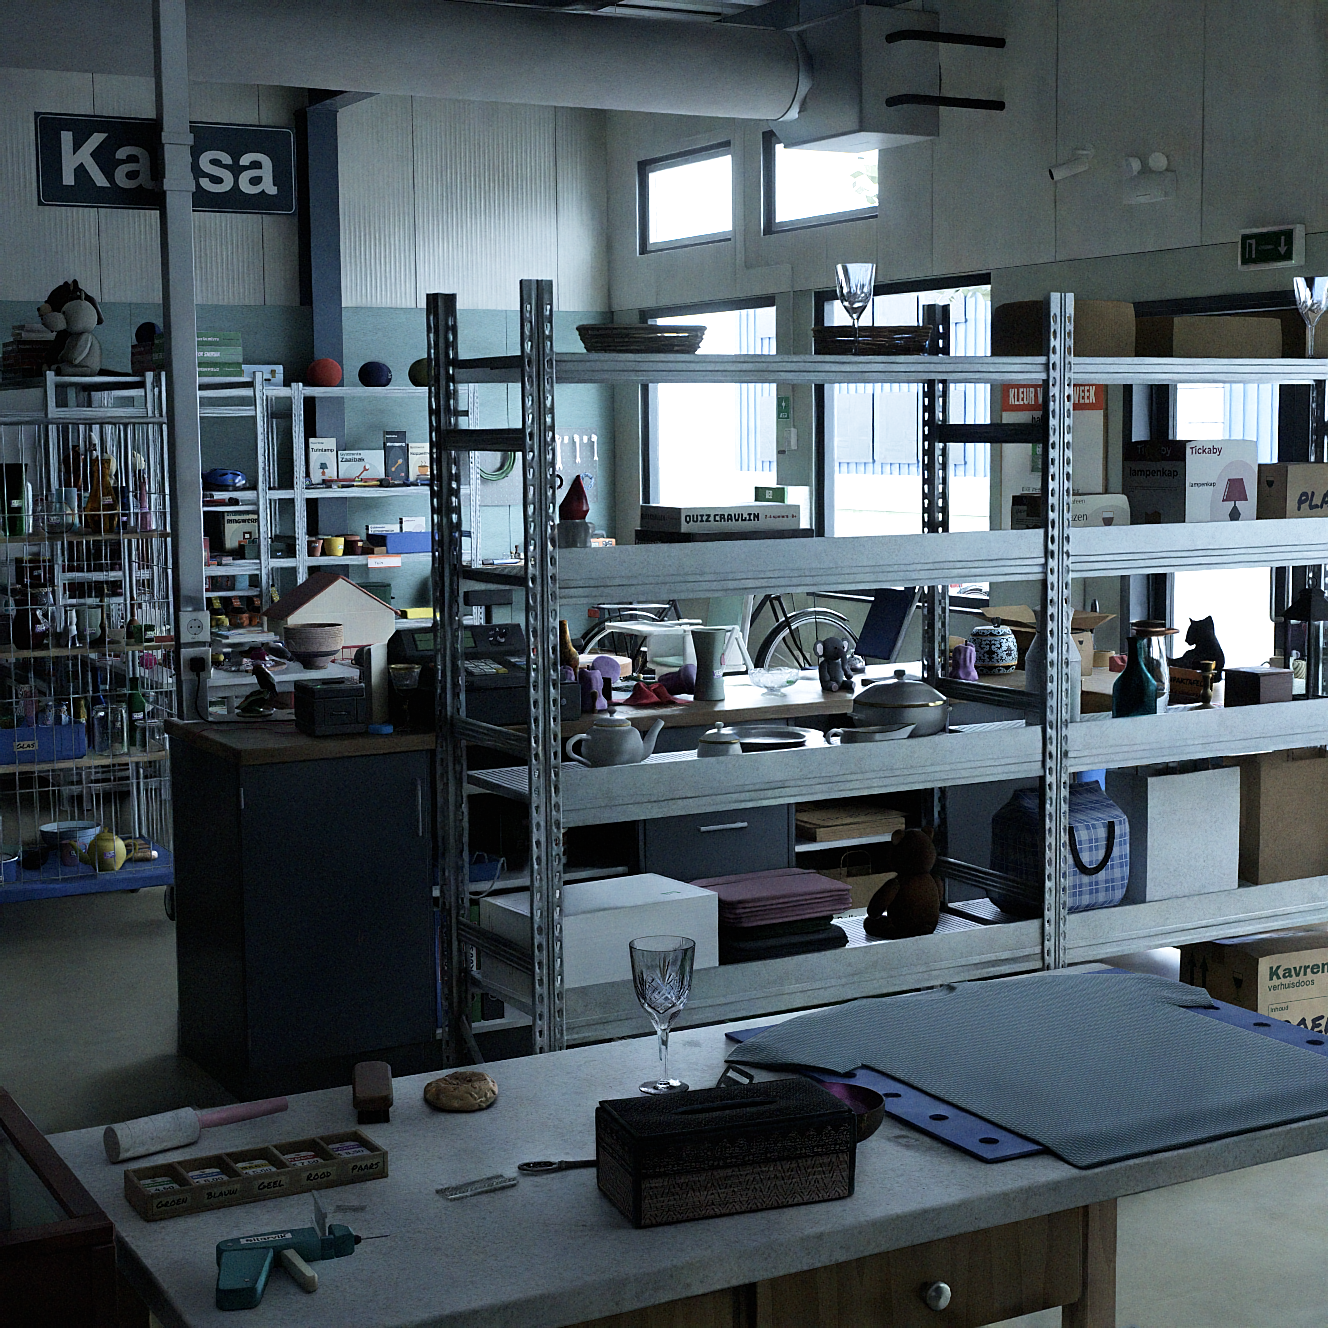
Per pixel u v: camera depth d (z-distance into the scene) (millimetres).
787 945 4483
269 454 13039
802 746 4546
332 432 13266
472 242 13846
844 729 4434
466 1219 2256
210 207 5785
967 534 4451
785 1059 2767
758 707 6028
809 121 10509
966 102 10427
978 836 6467
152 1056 5903
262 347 13169
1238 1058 2756
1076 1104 2577
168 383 5734
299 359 13288
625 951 4277
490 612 6020
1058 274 10274
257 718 5886
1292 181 8926
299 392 12601
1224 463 4968
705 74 10089
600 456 14349
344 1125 2564
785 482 12540
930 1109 2578
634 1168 2212
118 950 7112
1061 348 4519
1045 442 4549
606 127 14221
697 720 5936
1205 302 9399
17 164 12443
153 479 9843
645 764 4132
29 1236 2024
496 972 4325
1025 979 3156
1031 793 4887
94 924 7490
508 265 13981
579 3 9866
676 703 6113
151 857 7384
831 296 12069
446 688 4367
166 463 9885
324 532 13299
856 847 6780
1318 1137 2552
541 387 3950
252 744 5401
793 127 10666
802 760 4305
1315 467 5106
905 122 10463
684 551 4131
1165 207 9601
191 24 8906
